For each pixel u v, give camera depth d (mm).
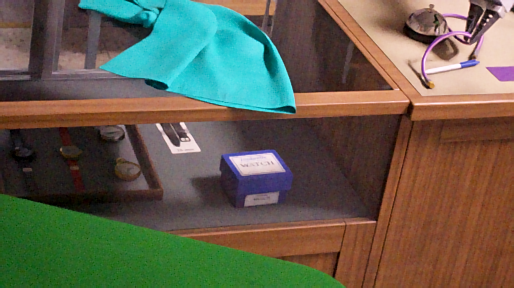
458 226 2159
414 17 2196
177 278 1415
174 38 2013
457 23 2297
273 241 2019
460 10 2359
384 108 1955
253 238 2002
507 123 2082
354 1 2315
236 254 1556
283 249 2035
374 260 2118
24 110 1742
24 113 1734
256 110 1869
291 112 1869
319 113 1914
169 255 1531
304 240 2042
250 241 2002
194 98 1853
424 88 2016
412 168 2053
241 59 1999
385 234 2101
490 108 2020
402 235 2115
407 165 2046
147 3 2133
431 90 2013
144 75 1883
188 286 1404
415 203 2091
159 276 1413
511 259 2245
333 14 2243
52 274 1385
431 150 2049
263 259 1555
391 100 1958
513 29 2314
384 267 2134
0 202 1578
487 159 2110
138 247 1536
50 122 1753
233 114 1858
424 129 2023
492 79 2091
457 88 2036
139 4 2128
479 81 2075
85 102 1791
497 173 2134
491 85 2068
